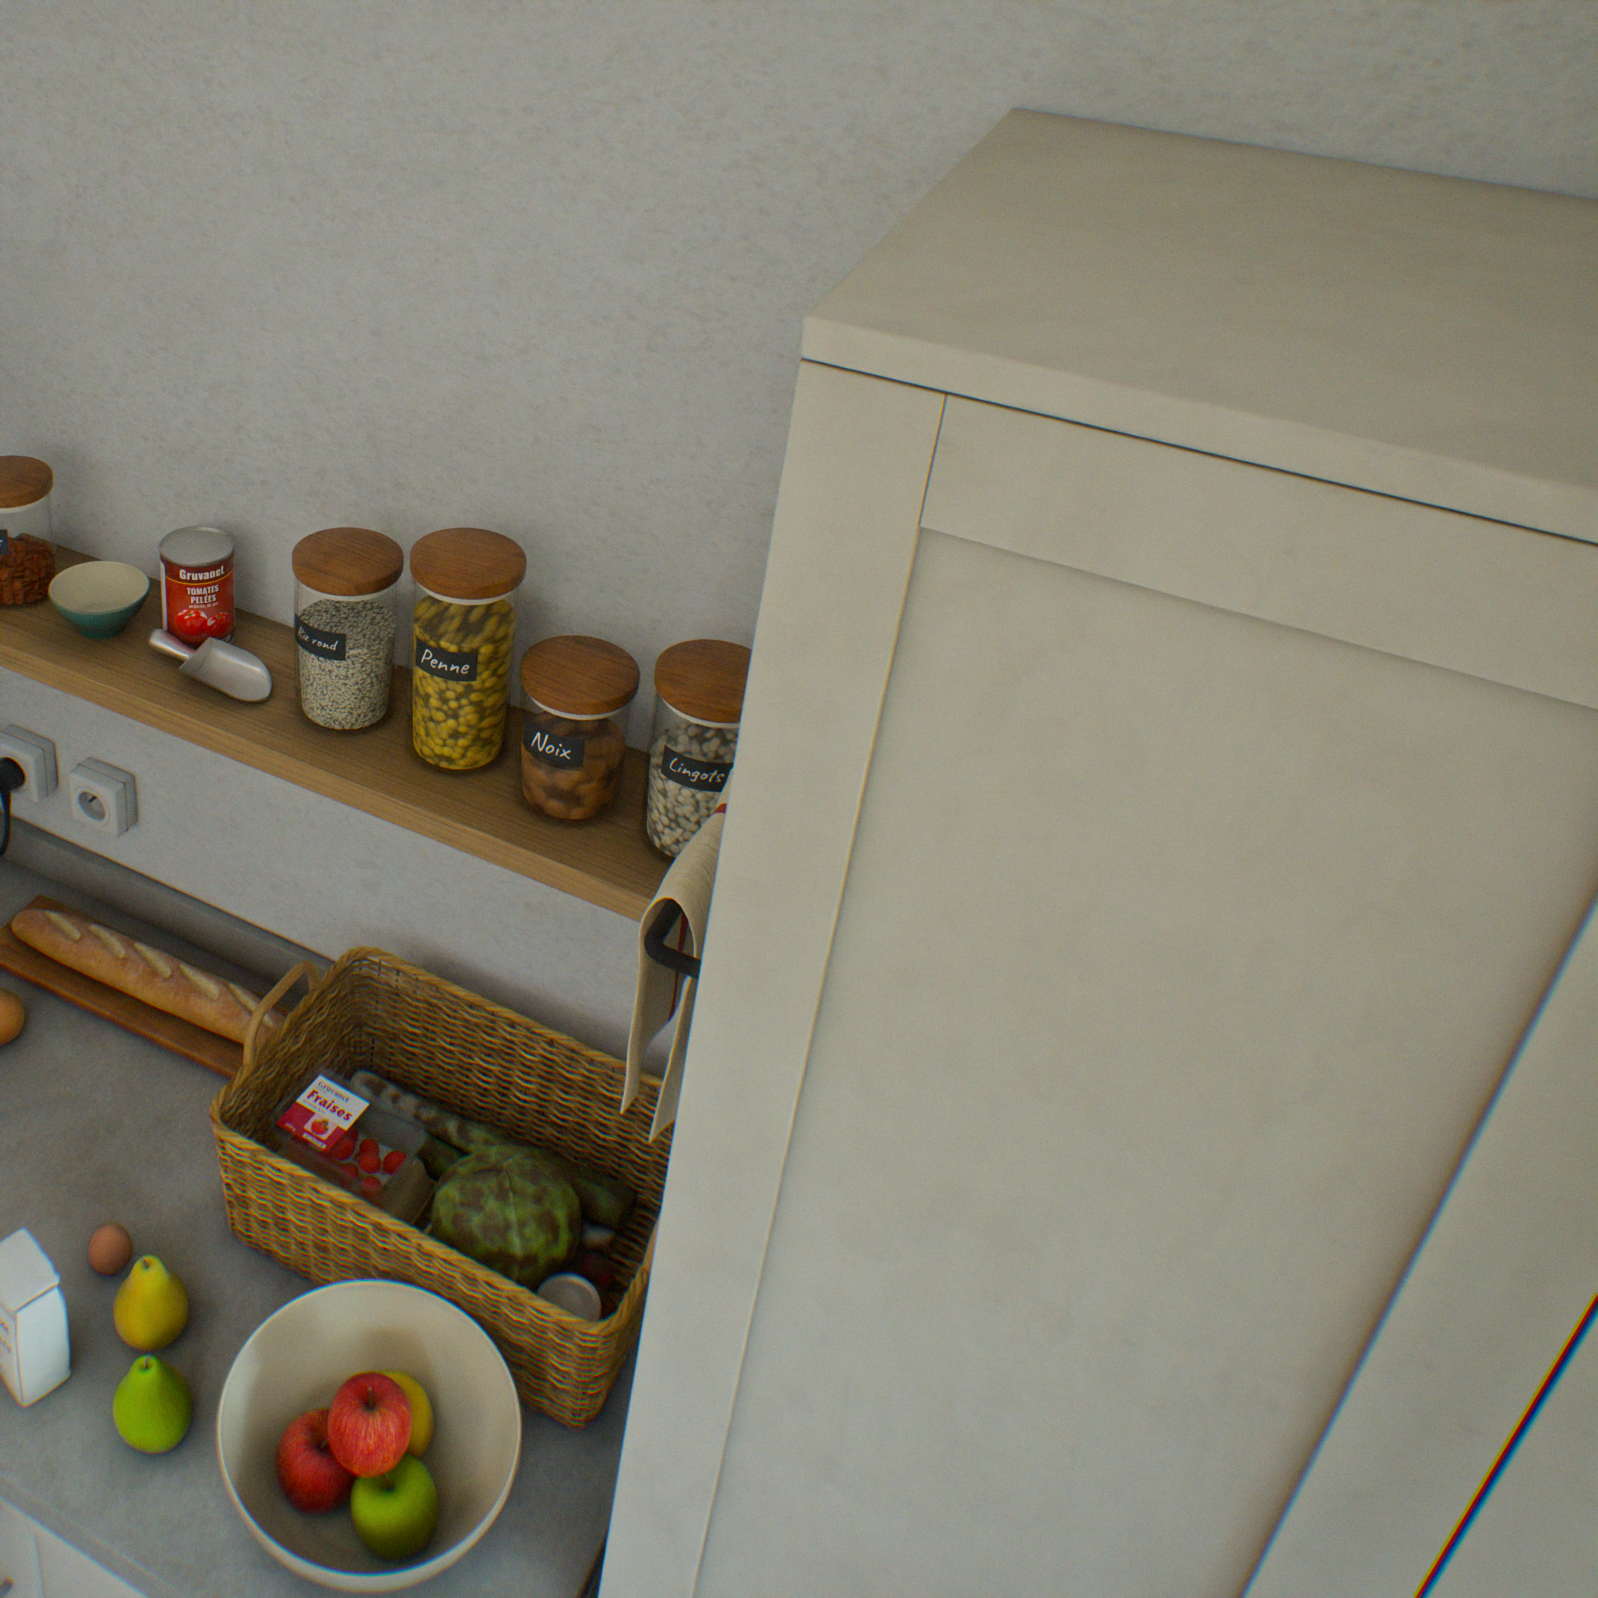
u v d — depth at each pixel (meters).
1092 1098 0.857
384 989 1.741
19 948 1.923
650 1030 1.185
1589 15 0.950
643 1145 1.625
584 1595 1.345
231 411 1.608
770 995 0.928
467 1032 1.693
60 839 2.033
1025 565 0.755
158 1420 1.385
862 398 0.753
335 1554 1.323
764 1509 1.132
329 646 1.470
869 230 1.215
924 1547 1.065
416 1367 1.444
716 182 1.260
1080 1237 0.898
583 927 1.655
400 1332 1.451
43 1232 1.603
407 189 1.402
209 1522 1.364
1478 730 0.685
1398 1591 0.878
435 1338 1.441
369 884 1.790
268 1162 1.490
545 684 1.365
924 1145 0.927
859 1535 1.093
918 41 1.143
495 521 1.500
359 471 1.557
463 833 1.416
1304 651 0.708
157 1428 1.385
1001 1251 0.931
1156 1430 0.927
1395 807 0.715
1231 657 0.725
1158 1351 0.903
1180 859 0.777
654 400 1.365
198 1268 1.575
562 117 1.302
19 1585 1.523
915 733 0.821
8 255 1.674
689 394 1.346
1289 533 0.683
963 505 0.750
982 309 0.765
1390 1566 0.874
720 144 1.246
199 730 1.536
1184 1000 0.806
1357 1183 0.800
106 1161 1.680
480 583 1.374
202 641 1.623
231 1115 1.574
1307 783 0.731
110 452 1.717
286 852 1.838
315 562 1.461
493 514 1.498
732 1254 1.031
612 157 1.295
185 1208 1.634
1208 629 0.725
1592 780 0.671
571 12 1.262
